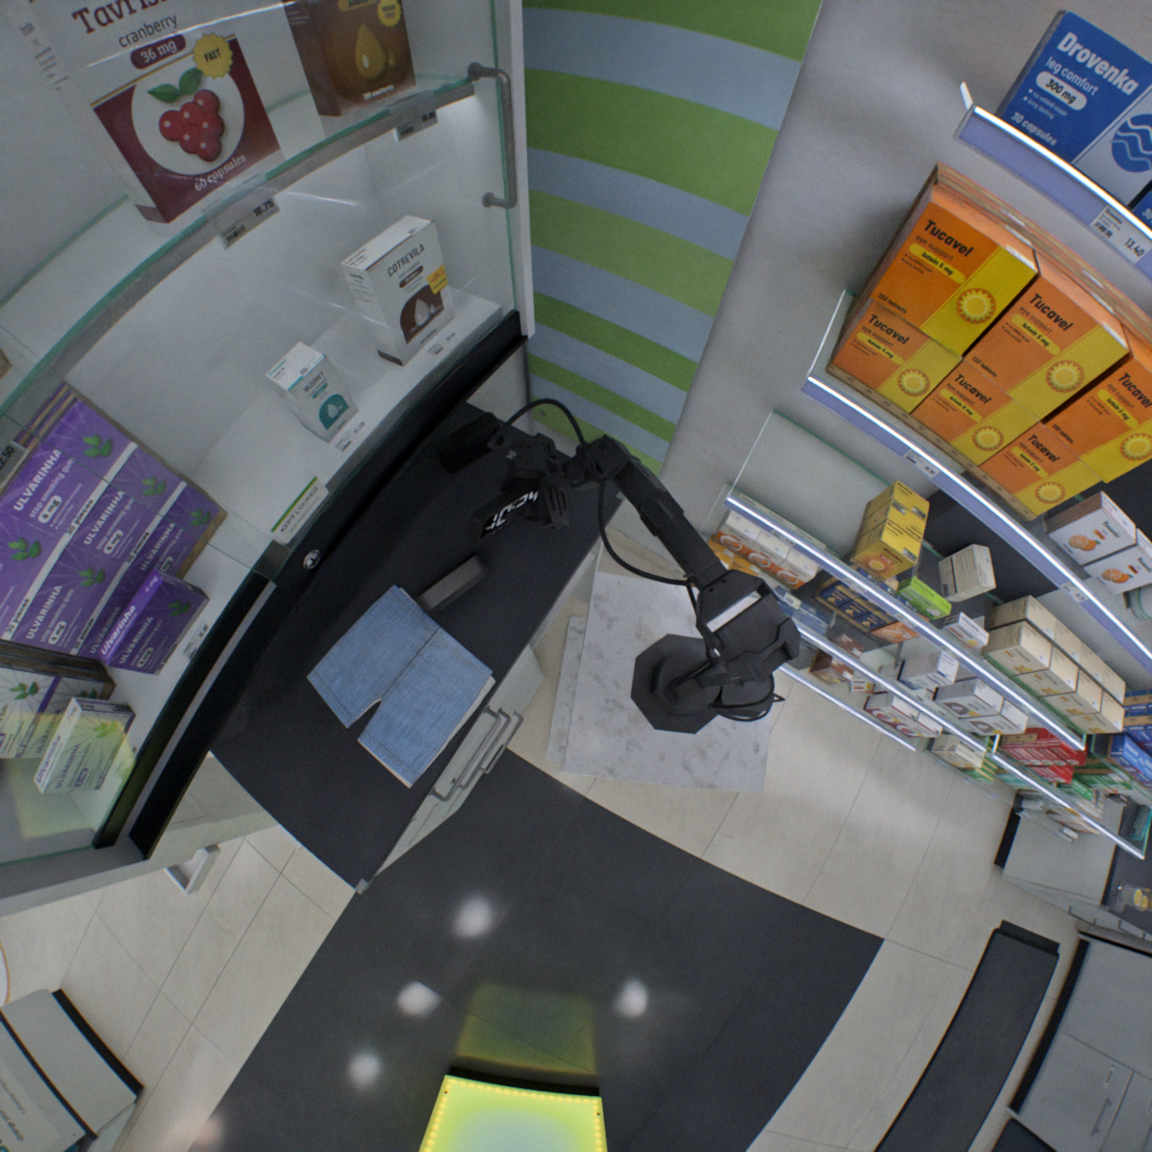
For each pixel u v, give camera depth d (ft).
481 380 1.806
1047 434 1.071
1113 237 0.526
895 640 3.206
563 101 1.531
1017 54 0.617
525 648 2.760
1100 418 0.891
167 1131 2.433
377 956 3.997
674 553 1.863
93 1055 2.492
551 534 2.753
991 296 0.892
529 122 1.699
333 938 4.012
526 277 1.609
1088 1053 2.613
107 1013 2.969
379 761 2.250
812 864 4.656
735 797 4.947
